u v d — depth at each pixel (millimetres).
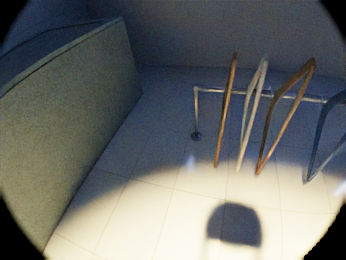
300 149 700
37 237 468
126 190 655
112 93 826
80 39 591
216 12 1062
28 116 443
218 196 602
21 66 448
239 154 569
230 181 639
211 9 1058
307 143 717
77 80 608
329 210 492
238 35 1125
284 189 585
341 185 545
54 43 617
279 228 493
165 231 533
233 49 1203
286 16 948
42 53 507
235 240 489
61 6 1029
